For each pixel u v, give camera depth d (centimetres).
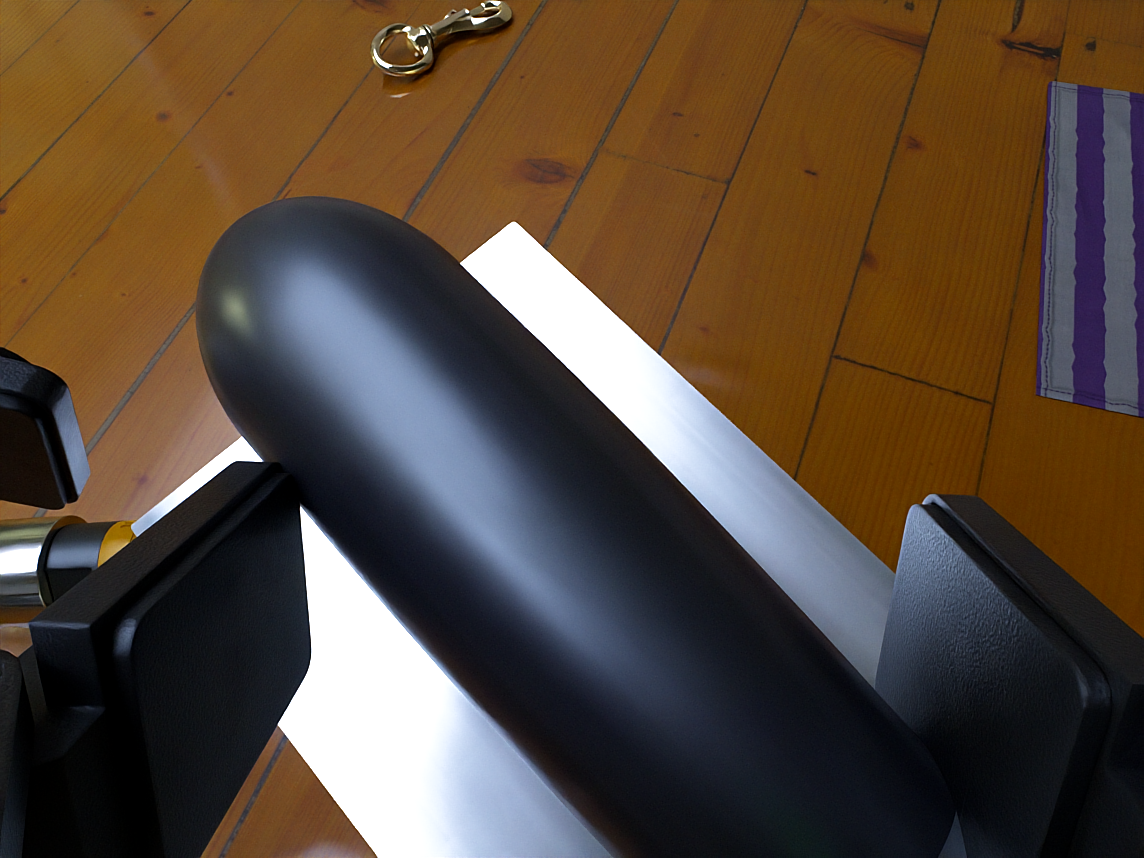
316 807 32.3
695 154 48.2
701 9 54.6
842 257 43.9
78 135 52.2
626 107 50.5
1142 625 33.9
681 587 8.3
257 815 32.3
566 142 49.3
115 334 44.3
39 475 11.9
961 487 37.2
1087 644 6.4
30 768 5.8
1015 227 44.2
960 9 53.1
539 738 8.5
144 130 52.0
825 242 44.5
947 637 8.5
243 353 9.6
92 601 6.5
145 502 39.3
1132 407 38.5
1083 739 6.2
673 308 43.0
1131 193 44.8
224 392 10.1
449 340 9.3
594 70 52.3
